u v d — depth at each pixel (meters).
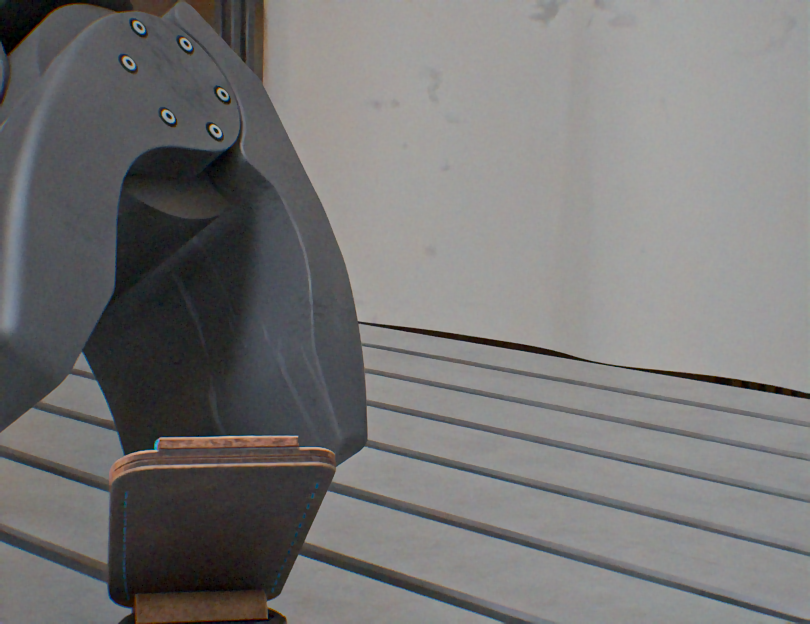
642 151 0.856
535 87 0.921
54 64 0.378
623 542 0.519
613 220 0.870
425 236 0.990
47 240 0.340
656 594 0.464
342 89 1.023
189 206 0.399
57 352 0.331
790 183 0.806
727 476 0.616
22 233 0.337
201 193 0.406
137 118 0.379
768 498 0.583
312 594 0.456
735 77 0.827
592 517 0.549
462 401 0.757
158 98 0.390
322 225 0.416
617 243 0.869
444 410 0.734
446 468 0.617
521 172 0.934
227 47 0.427
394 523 0.535
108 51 0.385
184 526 0.360
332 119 1.033
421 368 0.848
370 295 1.017
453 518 0.547
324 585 0.464
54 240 0.342
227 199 0.413
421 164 0.987
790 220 0.807
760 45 0.815
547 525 0.537
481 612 0.454
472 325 0.971
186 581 0.403
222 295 0.420
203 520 0.357
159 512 0.349
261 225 0.412
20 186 0.342
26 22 0.414
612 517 0.550
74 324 0.337
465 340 2.579
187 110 0.397
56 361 0.331
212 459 0.325
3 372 0.331
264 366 0.404
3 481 0.579
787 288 0.812
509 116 0.938
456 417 0.718
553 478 0.605
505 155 0.942
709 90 0.836
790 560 0.503
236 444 0.327
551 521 0.543
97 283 0.345
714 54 0.833
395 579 0.479
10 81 0.390
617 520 0.546
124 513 0.346
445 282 0.984
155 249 0.404
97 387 0.769
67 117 0.359
